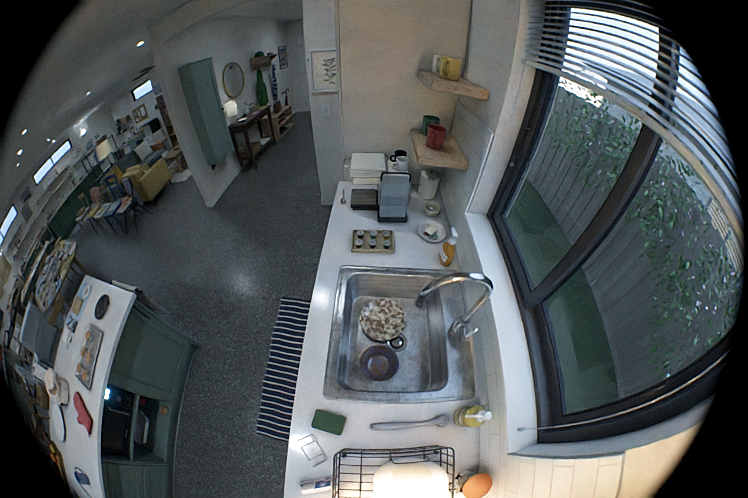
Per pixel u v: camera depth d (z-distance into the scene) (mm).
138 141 4077
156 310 1133
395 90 921
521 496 213
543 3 214
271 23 2768
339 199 1251
